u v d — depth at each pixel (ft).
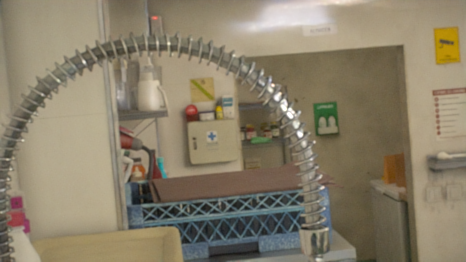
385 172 26.341
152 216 7.174
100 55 2.984
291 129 3.054
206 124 16.506
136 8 15.815
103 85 6.101
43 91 2.976
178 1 16.681
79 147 6.113
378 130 27.512
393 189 25.169
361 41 17.012
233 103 16.884
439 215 17.349
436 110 17.210
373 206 27.234
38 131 6.084
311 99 27.281
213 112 16.618
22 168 6.091
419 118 17.197
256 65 27.078
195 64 16.780
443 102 17.212
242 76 3.035
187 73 16.778
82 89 6.091
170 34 16.707
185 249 7.188
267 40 16.863
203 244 7.204
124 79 12.951
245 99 27.115
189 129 16.486
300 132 3.058
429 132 17.231
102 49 2.966
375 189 26.883
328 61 27.252
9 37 6.030
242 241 7.242
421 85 17.161
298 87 27.225
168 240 5.738
